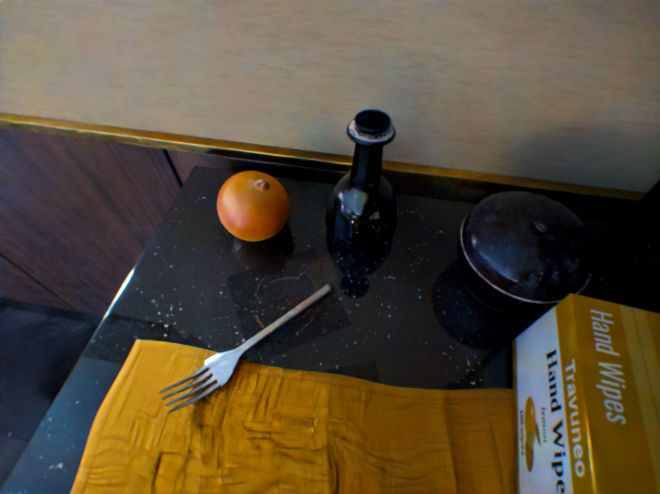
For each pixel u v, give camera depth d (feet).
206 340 1.148
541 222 0.986
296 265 1.312
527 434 0.910
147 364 1.101
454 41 1.121
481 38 1.100
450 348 1.132
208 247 1.359
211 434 0.989
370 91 1.307
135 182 1.930
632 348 0.792
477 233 1.063
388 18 1.104
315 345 1.138
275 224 1.253
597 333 0.810
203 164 1.717
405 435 0.987
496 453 0.962
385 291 1.249
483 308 1.211
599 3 0.977
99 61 1.419
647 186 1.411
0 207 2.432
